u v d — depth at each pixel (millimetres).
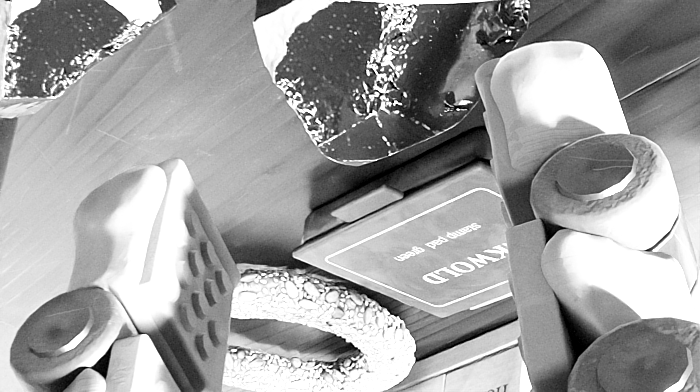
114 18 408
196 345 152
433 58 417
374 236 540
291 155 527
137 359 137
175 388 143
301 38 406
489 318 650
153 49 466
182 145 524
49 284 647
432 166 512
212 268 163
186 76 481
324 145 411
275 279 603
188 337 151
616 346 121
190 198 161
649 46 454
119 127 514
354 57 407
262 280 603
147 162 537
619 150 141
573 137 146
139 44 464
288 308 603
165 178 158
